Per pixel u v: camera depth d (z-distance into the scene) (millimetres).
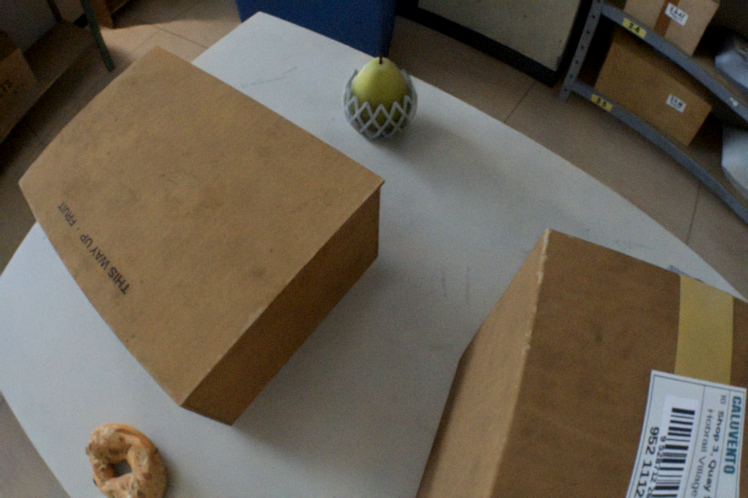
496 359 227
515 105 1635
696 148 1426
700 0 921
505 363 204
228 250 327
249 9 1281
